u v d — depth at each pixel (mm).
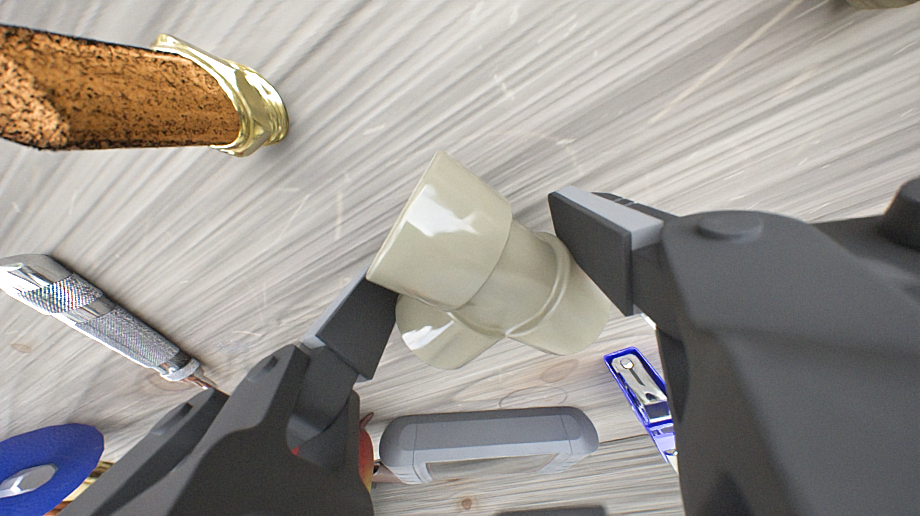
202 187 73
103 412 174
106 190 72
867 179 84
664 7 53
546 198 82
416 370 159
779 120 70
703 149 74
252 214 79
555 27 54
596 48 57
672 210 88
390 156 70
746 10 54
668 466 284
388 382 169
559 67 59
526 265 55
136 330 106
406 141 68
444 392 186
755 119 69
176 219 79
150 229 81
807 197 88
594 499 294
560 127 68
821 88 65
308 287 103
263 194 75
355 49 54
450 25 53
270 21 51
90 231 80
